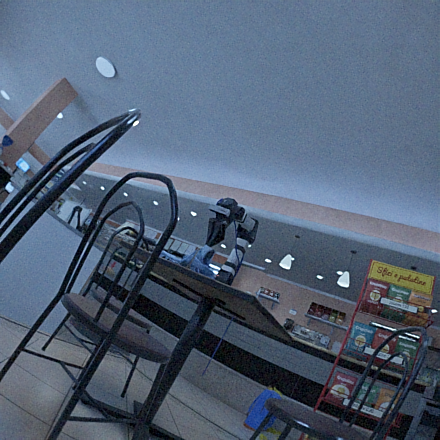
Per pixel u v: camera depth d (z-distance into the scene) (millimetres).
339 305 5423
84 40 3246
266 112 3074
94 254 1907
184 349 1165
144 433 943
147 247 1786
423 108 2014
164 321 3890
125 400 1288
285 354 3067
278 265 5566
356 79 2166
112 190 885
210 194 5048
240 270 6733
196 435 1283
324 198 3917
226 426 2083
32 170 8987
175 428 1250
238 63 2647
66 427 726
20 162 8428
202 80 3084
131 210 7520
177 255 7647
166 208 5888
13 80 5327
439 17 1325
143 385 1721
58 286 1745
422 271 3126
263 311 935
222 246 6234
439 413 3134
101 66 3511
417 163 2534
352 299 5231
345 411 897
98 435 799
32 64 4348
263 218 4111
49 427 661
